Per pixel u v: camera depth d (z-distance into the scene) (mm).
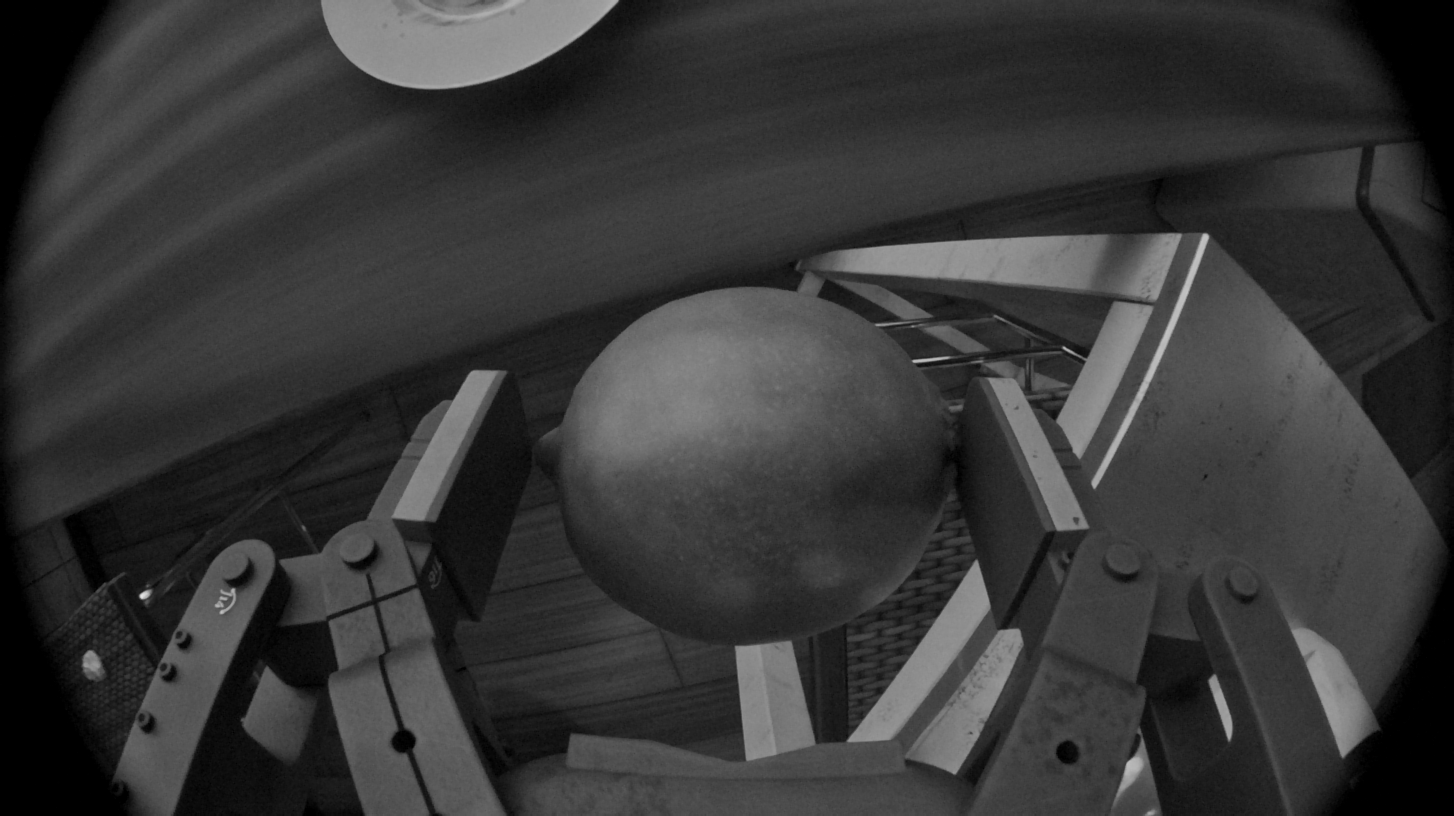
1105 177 201
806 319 99
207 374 199
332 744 1371
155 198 183
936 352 1233
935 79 193
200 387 200
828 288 1201
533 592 1293
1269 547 210
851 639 478
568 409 108
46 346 189
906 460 93
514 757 1383
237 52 175
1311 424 200
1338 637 230
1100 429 207
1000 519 90
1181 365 191
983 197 201
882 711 252
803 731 351
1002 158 199
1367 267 708
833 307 106
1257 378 194
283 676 69
